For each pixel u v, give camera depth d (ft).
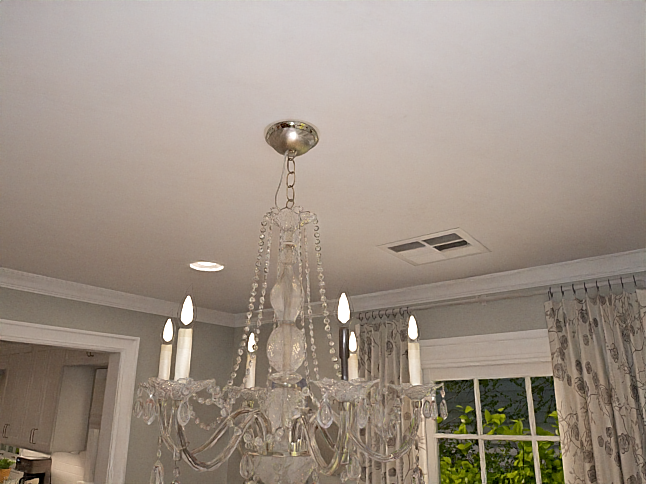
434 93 3.058
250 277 7.665
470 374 7.743
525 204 4.795
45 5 2.324
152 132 3.507
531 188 4.429
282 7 2.377
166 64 2.785
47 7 2.337
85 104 3.155
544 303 6.703
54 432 13.377
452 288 7.931
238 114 3.293
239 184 4.369
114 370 8.718
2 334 7.118
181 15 2.419
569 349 6.265
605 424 5.743
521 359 7.031
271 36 2.574
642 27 2.449
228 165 4.014
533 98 3.091
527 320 7.129
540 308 7.057
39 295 7.749
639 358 5.768
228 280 7.862
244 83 2.966
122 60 2.743
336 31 2.539
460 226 5.413
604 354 6.165
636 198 4.626
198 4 2.351
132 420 8.627
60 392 13.767
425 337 8.106
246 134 3.544
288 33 2.553
